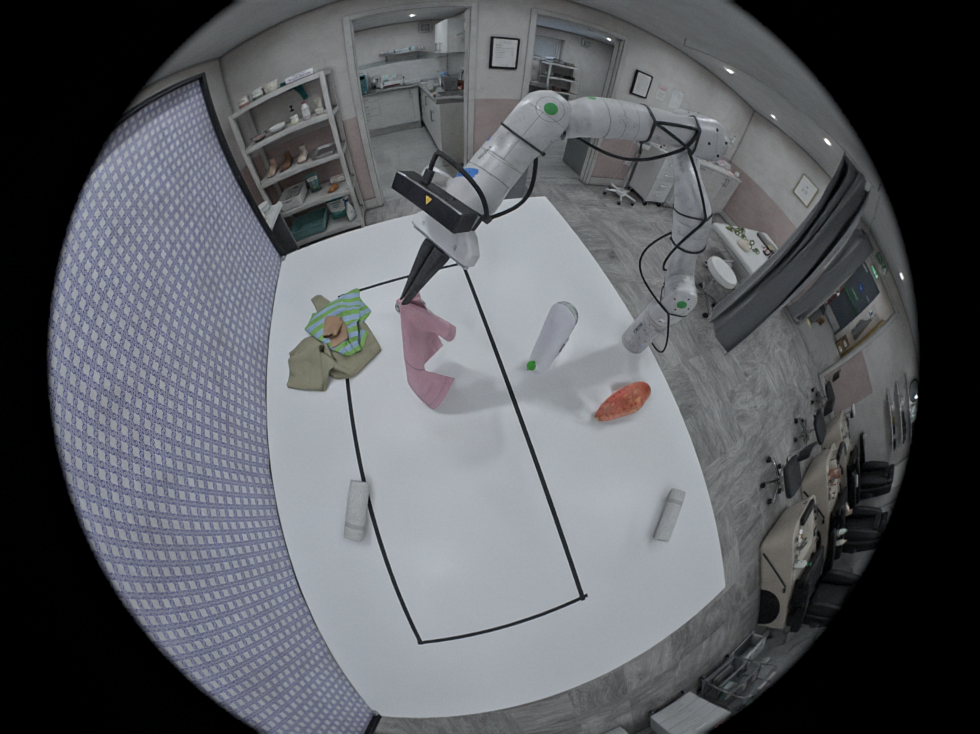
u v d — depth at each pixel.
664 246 2.415
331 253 0.974
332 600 0.464
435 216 0.274
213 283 0.497
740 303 1.473
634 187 2.751
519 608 0.498
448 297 0.885
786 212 1.776
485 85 1.545
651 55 1.091
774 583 0.697
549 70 2.968
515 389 0.759
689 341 1.892
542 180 2.779
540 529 0.599
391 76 2.679
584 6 0.688
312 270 0.933
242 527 0.390
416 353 0.513
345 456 0.654
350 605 0.466
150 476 0.176
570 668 0.386
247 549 0.365
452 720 0.576
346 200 2.006
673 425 0.722
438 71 2.809
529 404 0.742
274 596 0.353
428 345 0.615
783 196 1.694
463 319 0.850
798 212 1.540
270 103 0.984
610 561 0.552
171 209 0.267
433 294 0.888
